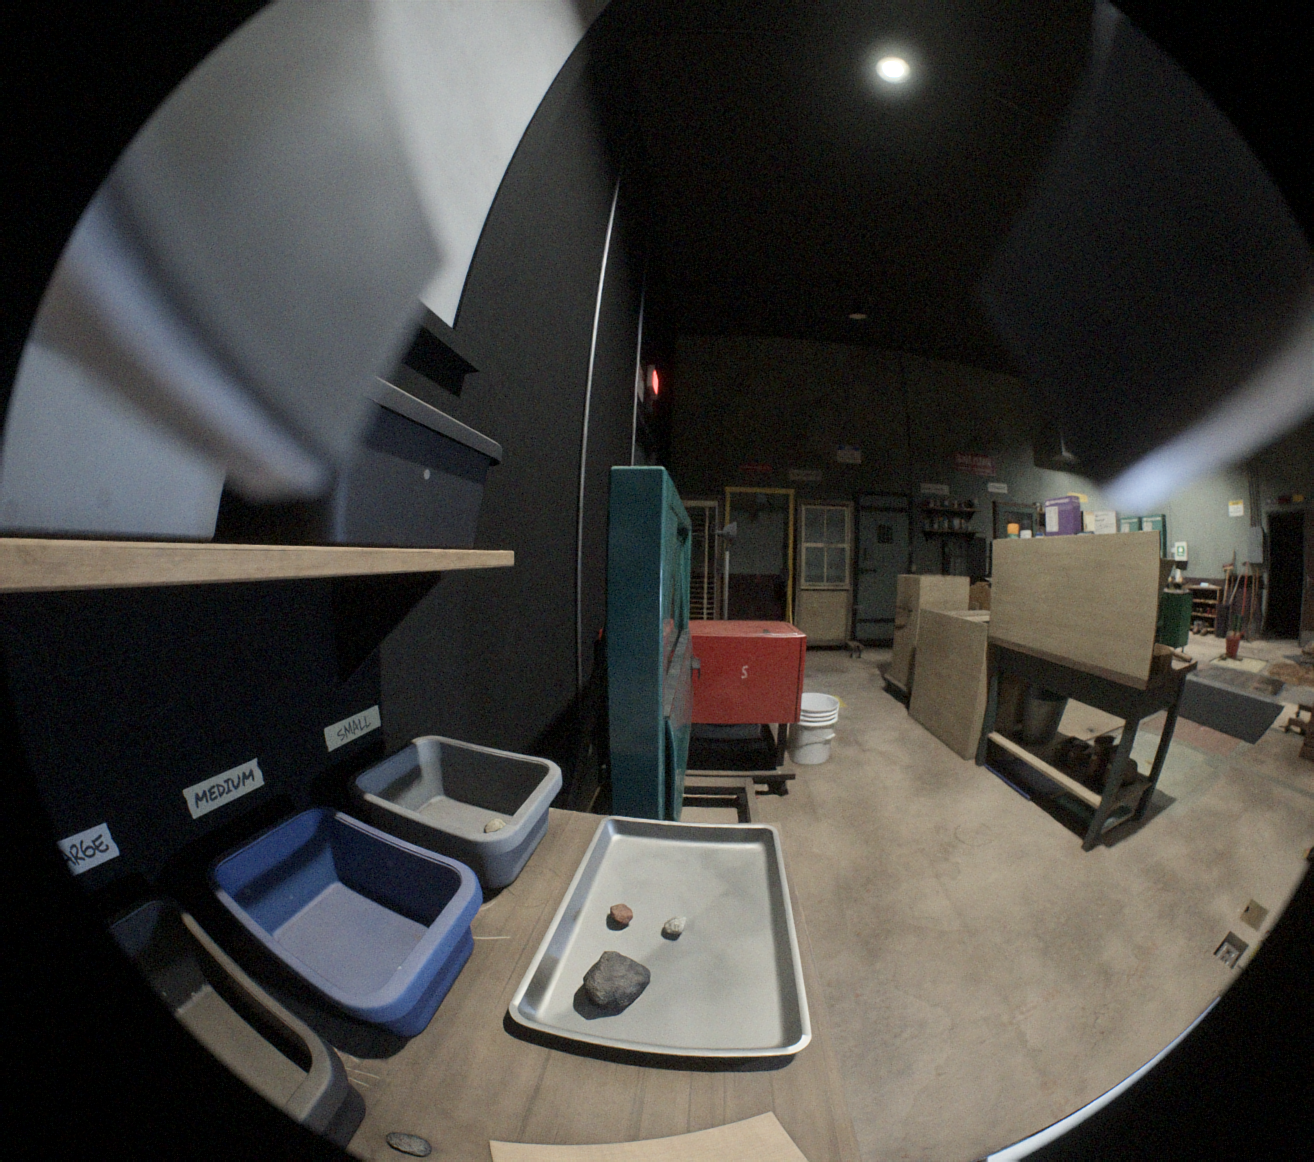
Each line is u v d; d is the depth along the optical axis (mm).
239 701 257
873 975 673
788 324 5188
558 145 907
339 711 432
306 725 362
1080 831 975
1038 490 5382
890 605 5002
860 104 1548
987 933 688
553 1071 122
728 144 2187
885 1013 513
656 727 688
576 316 1427
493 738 911
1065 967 376
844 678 3904
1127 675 903
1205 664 2047
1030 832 1126
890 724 2659
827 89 1475
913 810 1557
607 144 1383
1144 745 1359
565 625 1516
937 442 5477
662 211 3066
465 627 825
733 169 2480
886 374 5516
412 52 185
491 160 573
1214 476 2971
